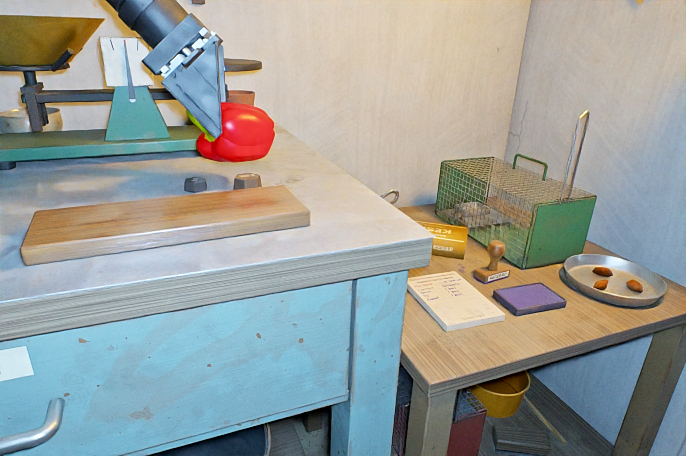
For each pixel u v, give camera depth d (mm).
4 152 609
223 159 553
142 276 374
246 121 535
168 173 631
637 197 940
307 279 427
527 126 1189
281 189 526
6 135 679
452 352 660
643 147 916
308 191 577
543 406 1116
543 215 854
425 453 668
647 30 882
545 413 1096
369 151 1119
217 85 507
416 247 461
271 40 941
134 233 408
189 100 507
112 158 692
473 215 1107
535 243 875
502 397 1047
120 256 404
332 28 977
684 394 901
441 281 822
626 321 744
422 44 1065
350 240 448
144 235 411
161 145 678
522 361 655
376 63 1042
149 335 402
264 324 441
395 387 548
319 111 1035
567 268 891
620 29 930
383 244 443
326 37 980
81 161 673
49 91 652
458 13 1070
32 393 382
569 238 905
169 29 495
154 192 559
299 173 647
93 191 556
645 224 932
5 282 359
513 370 655
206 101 510
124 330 391
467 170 1031
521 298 776
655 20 866
